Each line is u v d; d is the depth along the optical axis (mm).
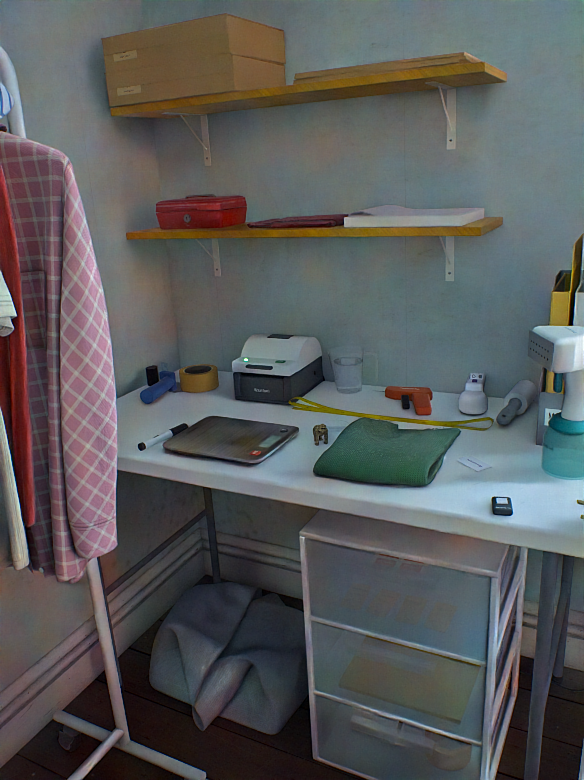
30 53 1463
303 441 1421
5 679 1566
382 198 1619
